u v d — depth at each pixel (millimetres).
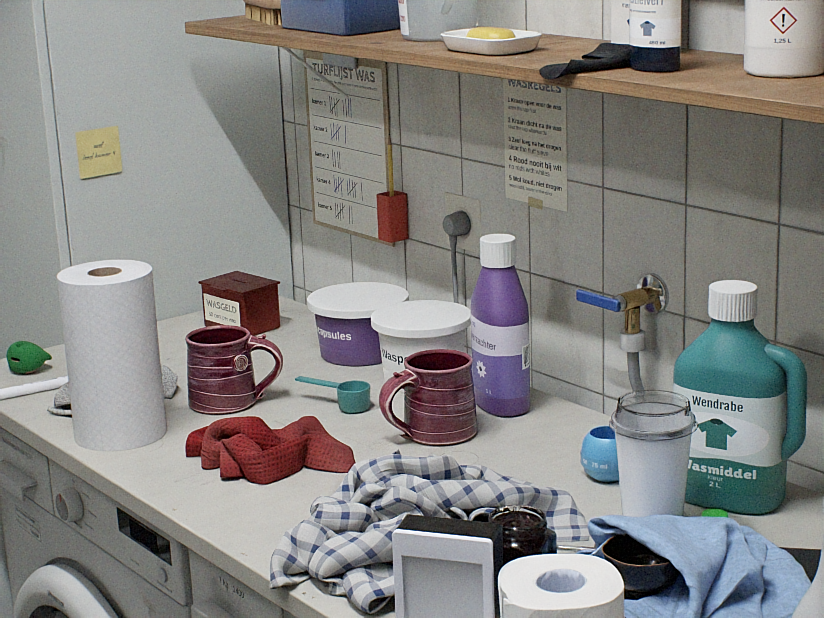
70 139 2445
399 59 2014
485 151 2274
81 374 2027
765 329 1917
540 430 2061
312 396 2222
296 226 2731
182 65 2540
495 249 2069
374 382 2269
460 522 1506
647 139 2009
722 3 1863
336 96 2539
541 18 2120
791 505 1805
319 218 2656
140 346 2028
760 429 1747
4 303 2707
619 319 2123
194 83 2561
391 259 2522
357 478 1818
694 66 1775
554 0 2092
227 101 2608
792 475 1933
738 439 1757
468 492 1749
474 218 2326
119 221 2529
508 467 1945
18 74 2456
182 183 2587
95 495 2136
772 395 1738
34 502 2338
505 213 2268
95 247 2512
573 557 1489
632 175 2044
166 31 2509
